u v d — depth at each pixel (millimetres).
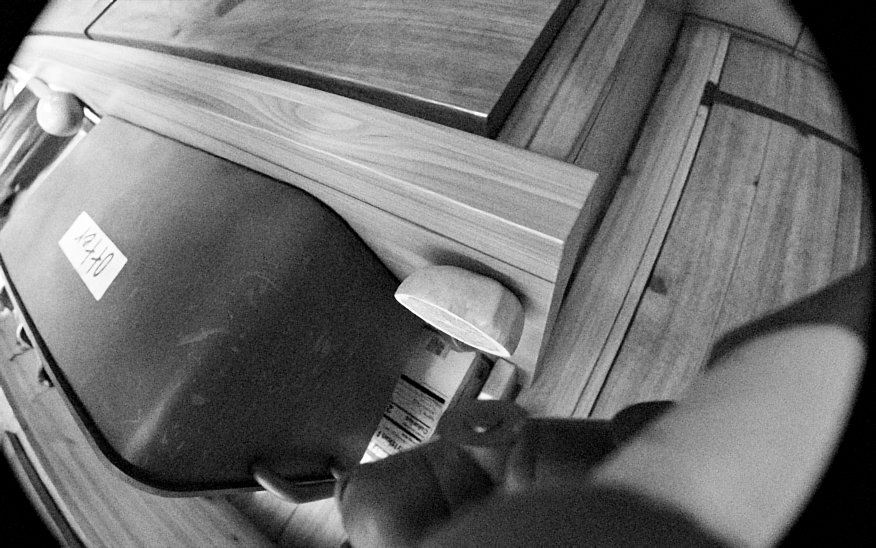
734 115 689
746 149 658
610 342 593
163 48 300
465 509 70
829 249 556
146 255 257
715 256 602
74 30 378
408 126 171
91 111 465
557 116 197
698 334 566
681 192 674
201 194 272
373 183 177
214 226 252
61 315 254
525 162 150
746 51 738
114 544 379
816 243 566
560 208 139
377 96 212
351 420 362
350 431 367
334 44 230
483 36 203
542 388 591
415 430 497
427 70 202
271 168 247
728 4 717
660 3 290
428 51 208
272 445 269
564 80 205
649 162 693
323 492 278
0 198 450
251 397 237
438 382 515
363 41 225
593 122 215
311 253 246
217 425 218
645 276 618
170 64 244
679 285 600
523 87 206
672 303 592
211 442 217
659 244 632
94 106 414
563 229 136
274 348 242
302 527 591
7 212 466
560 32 220
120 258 263
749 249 593
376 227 240
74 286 265
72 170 354
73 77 330
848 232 555
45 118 394
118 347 224
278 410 263
